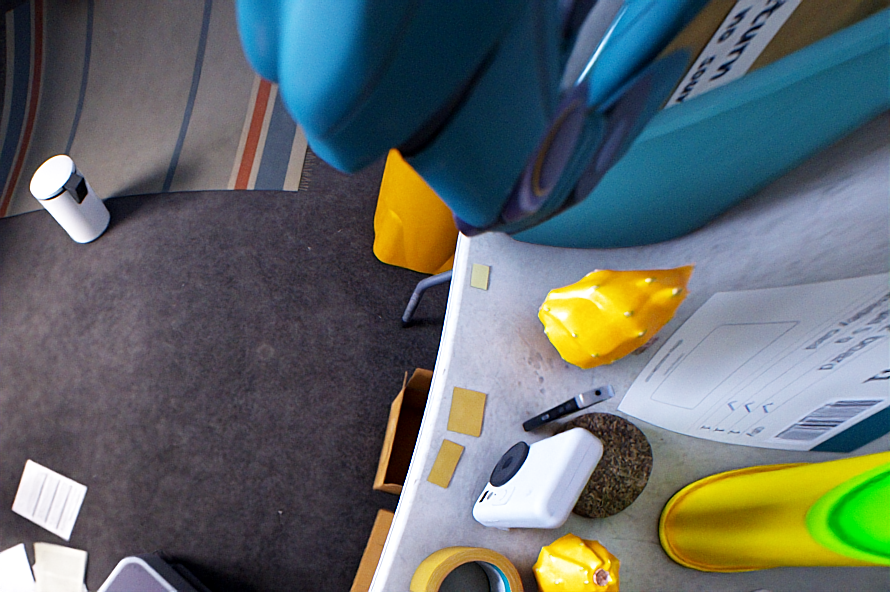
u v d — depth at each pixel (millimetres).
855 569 241
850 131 205
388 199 701
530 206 135
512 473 270
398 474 974
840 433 234
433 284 687
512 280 282
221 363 1091
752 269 235
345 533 1047
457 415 326
